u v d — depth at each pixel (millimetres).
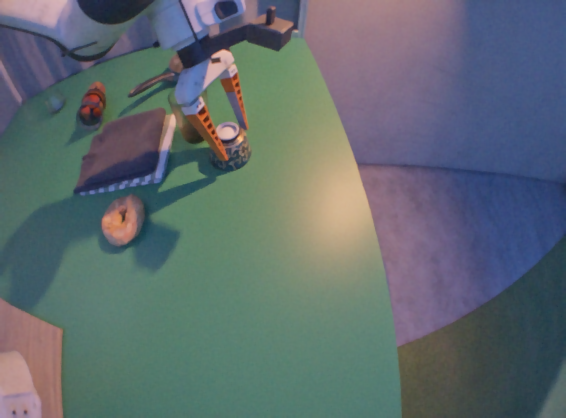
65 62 643
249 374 248
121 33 173
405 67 881
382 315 283
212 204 368
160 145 409
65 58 629
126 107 511
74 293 276
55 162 421
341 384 239
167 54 666
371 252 332
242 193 380
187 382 237
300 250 334
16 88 585
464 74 820
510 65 621
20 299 244
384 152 1454
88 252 315
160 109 437
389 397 221
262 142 439
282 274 316
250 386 240
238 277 312
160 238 336
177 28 204
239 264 321
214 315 285
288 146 435
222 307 290
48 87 729
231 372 248
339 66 923
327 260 326
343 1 655
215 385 238
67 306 263
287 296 300
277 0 634
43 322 229
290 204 372
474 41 626
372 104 1107
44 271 285
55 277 283
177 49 237
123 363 237
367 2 641
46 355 202
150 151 377
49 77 660
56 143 459
